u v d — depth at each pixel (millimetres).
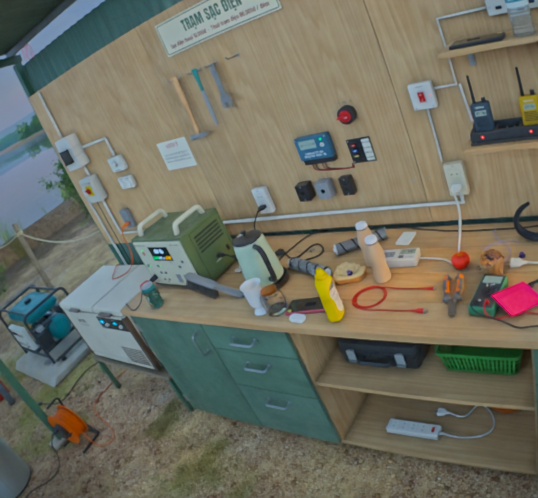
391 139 1757
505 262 1502
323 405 1951
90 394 3328
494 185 1642
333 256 1986
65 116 2710
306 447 2227
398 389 1679
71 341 4091
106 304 2640
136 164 2621
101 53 2247
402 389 1671
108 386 3327
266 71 1854
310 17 1621
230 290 1995
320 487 1991
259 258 1876
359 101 1731
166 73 2118
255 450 2328
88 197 2973
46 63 2611
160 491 2289
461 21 1366
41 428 3160
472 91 1372
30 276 6633
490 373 1558
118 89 2340
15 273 7165
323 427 2034
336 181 2004
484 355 1509
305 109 1871
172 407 2870
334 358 1964
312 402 1951
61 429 2722
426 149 1706
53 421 2763
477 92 1480
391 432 1981
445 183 1745
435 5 1378
